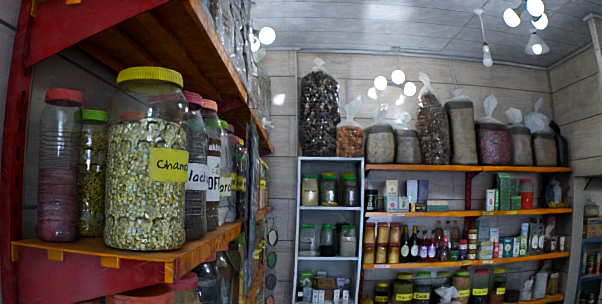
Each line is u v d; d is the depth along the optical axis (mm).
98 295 610
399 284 2733
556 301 2458
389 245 2864
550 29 2027
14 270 639
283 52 3223
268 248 3145
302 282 2901
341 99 3164
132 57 964
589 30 1821
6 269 631
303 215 3159
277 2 2406
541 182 2731
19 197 664
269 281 2317
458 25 2363
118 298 635
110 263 603
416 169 2728
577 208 2370
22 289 640
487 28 2302
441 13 2238
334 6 2387
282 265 3113
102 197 800
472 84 2933
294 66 3198
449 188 2933
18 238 657
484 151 2640
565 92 2490
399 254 2868
